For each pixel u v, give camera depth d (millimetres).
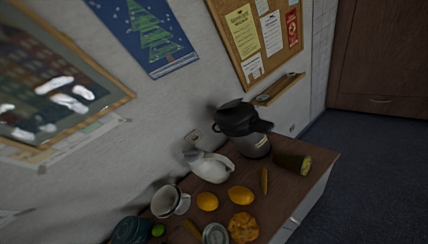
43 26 284
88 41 338
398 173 949
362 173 1030
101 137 439
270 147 613
